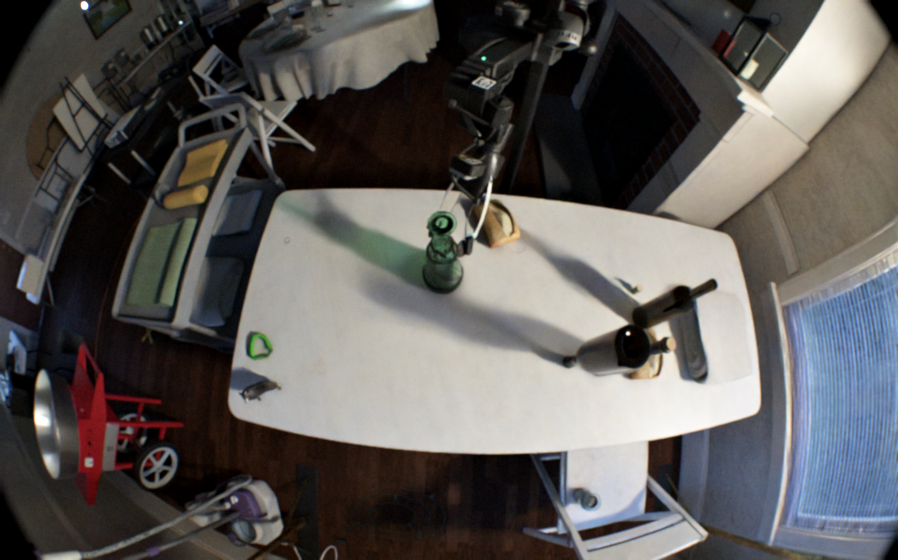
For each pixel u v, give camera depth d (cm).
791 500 50.3
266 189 116.5
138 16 133.2
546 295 80.8
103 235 160.4
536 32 49.4
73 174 140.7
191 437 119.4
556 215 89.9
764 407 82.5
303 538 108.1
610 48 145.3
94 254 152.9
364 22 134.9
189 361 134.7
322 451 127.0
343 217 86.2
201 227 69.1
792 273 74.6
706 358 68.2
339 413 67.8
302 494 117.2
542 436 68.3
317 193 89.0
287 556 103.0
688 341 74.9
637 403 71.5
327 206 87.4
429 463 128.8
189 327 66.2
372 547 111.1
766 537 50.7
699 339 71.9
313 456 125.6
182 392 127.8
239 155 82.8
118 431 69.7
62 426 33.5
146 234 68.7
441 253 61.1
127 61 163.3
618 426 69.4
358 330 75.2
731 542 69.5
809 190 61.1
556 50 52.3
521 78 229.9
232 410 65.1
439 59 236.2
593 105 181.4
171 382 128.7
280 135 195.4
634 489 87.7
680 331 79.0
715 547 77.5
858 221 37.5
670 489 122.9
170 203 69.5
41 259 71.9
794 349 72.0
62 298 132.1
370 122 199.9
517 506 122.6
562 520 77.6
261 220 110.9
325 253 82.0
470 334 76.3
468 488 125.3
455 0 310.4
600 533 116.3
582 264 84.6
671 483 118.5
